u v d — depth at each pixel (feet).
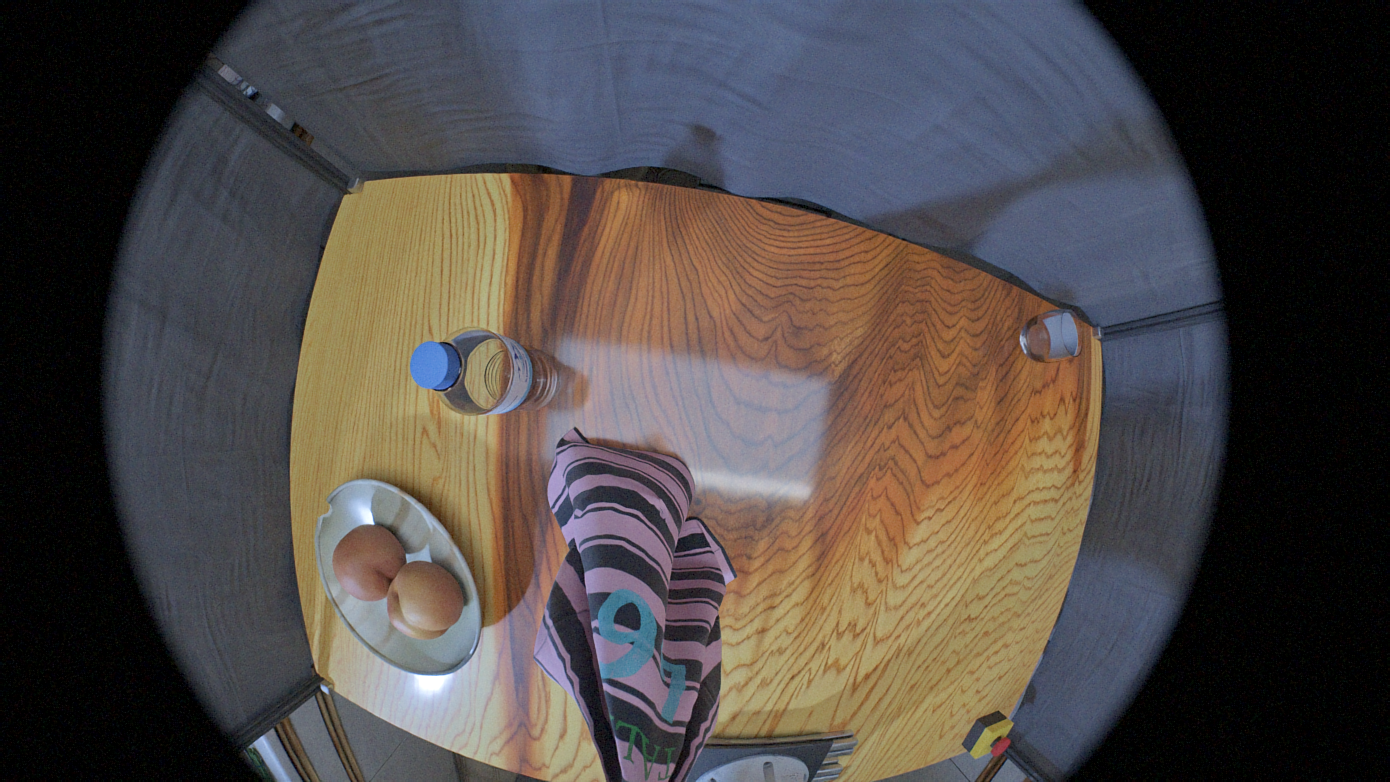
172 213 0.448
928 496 1.274
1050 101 0.432
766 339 1.302
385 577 1.016
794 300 1.312
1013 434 1.292
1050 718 0.885
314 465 1.252
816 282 1.317
